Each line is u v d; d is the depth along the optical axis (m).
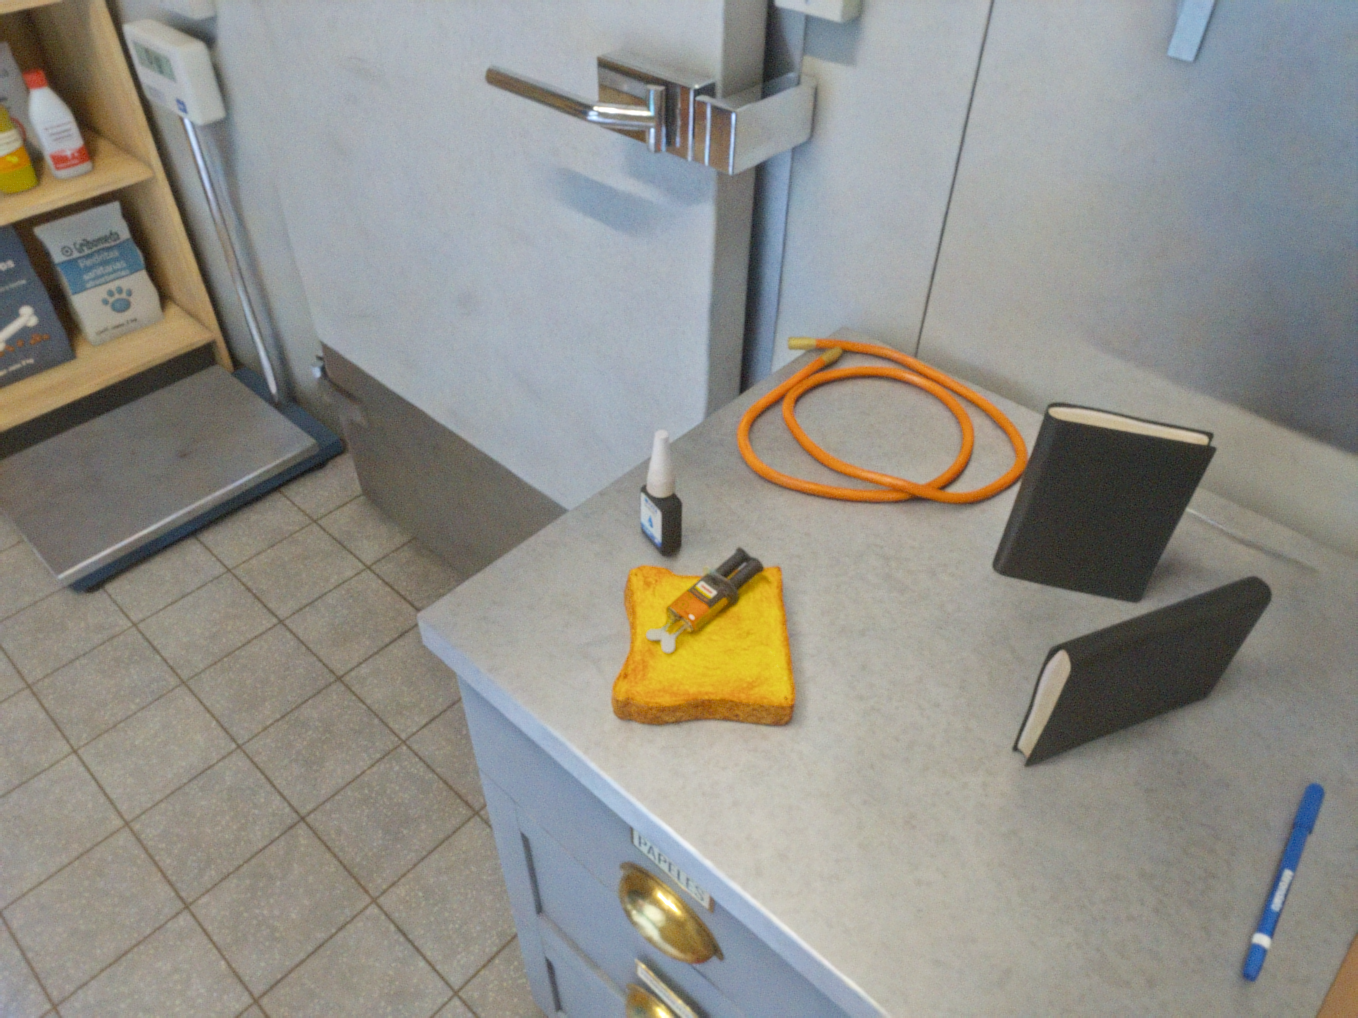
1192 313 0.769
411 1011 1.321
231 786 1.573
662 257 1.041
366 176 1.389
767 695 0.618
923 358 0.977
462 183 1.230
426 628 0.690
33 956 1.360
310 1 1.259
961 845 0.568
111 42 1.875
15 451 2.173
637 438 1.251
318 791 1.570
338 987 1.342
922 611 0.705
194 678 1.733
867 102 0.873
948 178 0.857
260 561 1.955
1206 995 0.505
